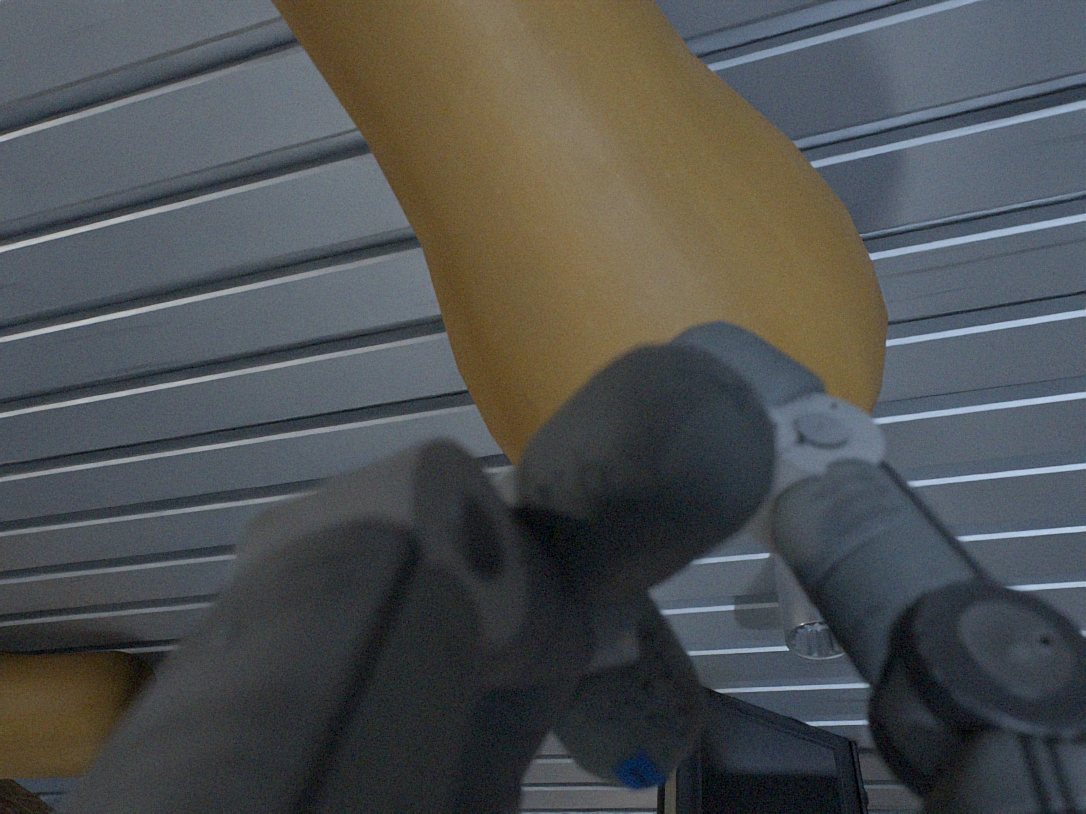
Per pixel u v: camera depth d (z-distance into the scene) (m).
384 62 0.172
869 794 0.507
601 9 0.172
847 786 0.443
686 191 0.177
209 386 0.354
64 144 0.287
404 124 0.180
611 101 0.173
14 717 0.460
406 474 0.061
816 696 0.447
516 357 0.191
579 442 0.074
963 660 0.078
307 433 0.366
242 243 0.304
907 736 0.083
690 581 0.397
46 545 0.448
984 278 0.275
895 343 0.296
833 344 0.188
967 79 0.236
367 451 0.368
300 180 0.284
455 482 0.066
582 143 0.173
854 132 0.261
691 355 0.075
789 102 0.246
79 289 0.329
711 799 0.407
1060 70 0.232
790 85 0.243
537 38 0.168
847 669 0.427
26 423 0.385
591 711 0.094
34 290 0.332
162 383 0.360
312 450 0.372
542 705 0.086
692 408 0.070
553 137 0.171
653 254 0.175
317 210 0.291
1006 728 0.073
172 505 0.420
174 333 0.337
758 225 0.180
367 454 0.369
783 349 0.181
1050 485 0.329
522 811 0.593
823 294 0.185
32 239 0.317
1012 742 0.071
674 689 0.099
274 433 0.372
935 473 0.339
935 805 0.073
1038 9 0.223
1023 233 0.263
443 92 0.172
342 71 0.180
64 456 0.416
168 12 0.253
